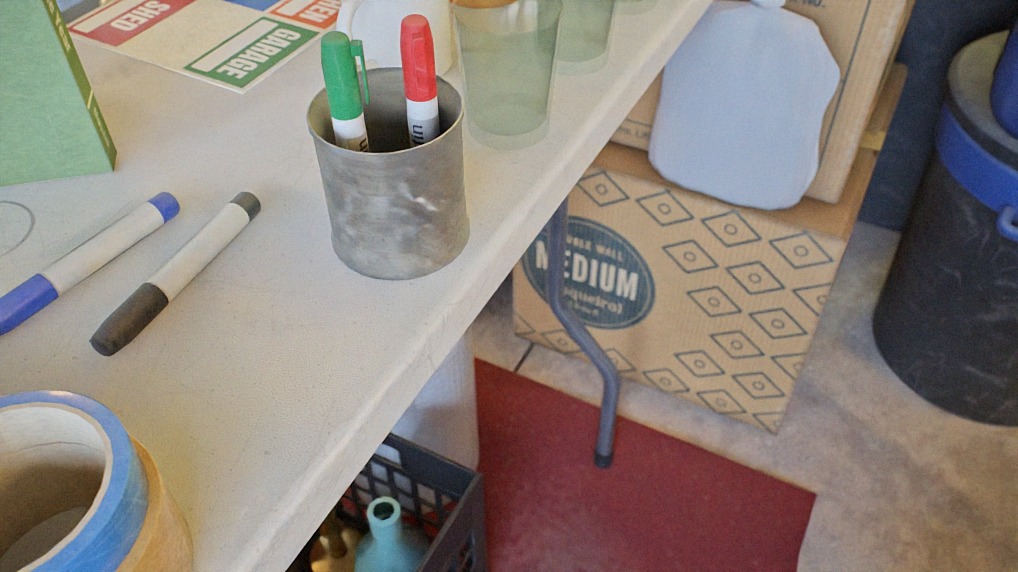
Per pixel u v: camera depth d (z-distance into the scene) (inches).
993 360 48.09
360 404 16.94
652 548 46.03
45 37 19.54
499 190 21.71
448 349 19.59
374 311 18.72
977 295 46.29
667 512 47.57
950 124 44.76
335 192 18.25
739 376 49.62
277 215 21.09
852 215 42.00
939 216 46.89
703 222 43.67
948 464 49.98
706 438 51.45
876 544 46.41
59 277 18.79
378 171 17.27
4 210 21.33
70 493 15.01
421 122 18.35
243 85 25.25
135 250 20.22
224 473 15.79
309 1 29.04
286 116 24.21
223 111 24.42
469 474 36.87
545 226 39.52
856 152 42.84
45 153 21.52
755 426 51.74
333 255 20.03
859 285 60.64
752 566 45.27
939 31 53.41
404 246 18.75
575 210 47.42
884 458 50.32
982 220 43.96
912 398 53.45
